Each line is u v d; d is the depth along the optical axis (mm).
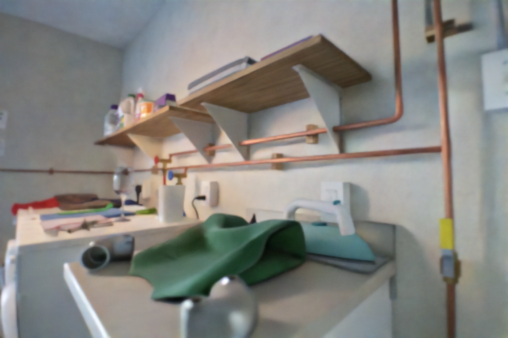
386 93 653
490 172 499
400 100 581
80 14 1860
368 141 682
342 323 426
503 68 457
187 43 1457
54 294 667
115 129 1740
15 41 1821
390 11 653
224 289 325
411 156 605
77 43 2124
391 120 593
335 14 771
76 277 492
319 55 544
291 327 331
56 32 2016
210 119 1128
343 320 429
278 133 917
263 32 999
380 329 555
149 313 363
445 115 516
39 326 637
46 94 1960
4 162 1764
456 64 547
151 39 1880
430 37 562
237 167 1074
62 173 2018
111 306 381
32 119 1891
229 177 1110
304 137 835
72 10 1810
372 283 498
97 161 2206
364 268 544
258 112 998
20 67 1844
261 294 430
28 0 1667
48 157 1956
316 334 346
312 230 651
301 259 577
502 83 458
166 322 340
